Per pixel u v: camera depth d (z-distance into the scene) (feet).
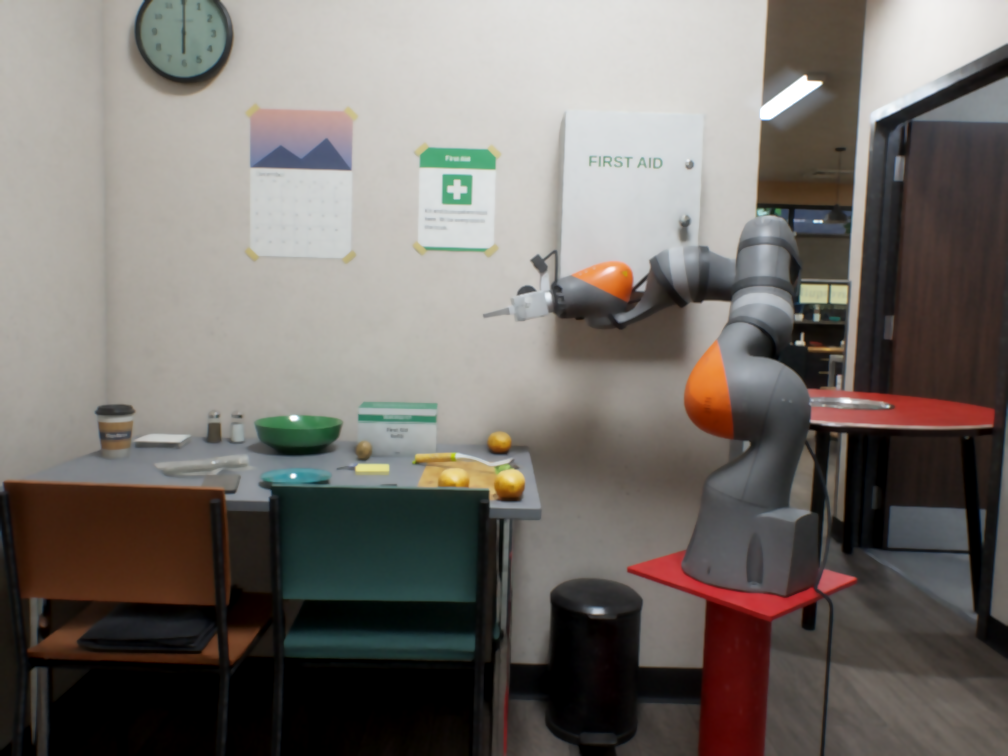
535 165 7.312
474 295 7.407
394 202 7.333
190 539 4.921
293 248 7.359
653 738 7.056
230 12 7.186
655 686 7.715
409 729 7.086
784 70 19.424
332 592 5.115
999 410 9.188
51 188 6.446
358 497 4.997
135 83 7.233
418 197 7.331
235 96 7.247
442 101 7.261
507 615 5.476
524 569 7.625
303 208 7.329
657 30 7.219
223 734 4.996
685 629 7.682
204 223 7.340
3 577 5.959
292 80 7.238
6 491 4.846
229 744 6.765
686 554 5.529
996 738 7.226
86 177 6.985
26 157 6.095
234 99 7.250
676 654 7.702
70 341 6.800
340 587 5.121
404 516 5.048
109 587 4.991
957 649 9.137
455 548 5.110
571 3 7.195
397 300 7.407
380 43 7.216
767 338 5.522
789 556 5.011
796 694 7.947
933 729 7.351
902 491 12.777
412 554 5.108
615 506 7.579
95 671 7.376
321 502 4.999
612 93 7.263
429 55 7.227
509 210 7.345
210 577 4.971
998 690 8.160
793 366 28.568
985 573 9.360
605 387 7.484
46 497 4.879
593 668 6.822
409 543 5.092
